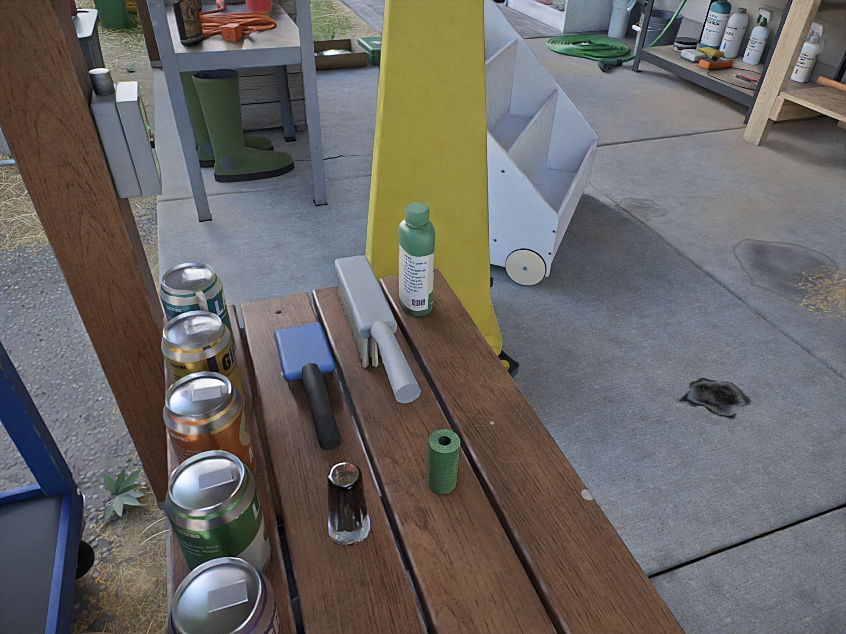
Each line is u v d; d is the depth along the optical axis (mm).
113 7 3703
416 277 768
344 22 4122
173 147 2359
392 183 1056
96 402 1287
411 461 620
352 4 4559
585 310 1588
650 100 2970
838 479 1175
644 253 1824
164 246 1782
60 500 884
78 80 641
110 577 983
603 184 2200
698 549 1048
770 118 2443
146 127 723
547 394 1337
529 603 506
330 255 1768
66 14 648
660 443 1234
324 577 519
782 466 1197
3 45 601
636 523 1085
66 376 1347
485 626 490
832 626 950
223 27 1703
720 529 1080
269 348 753
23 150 661
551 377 1381
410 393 610
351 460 619
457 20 925
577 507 582
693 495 1136
